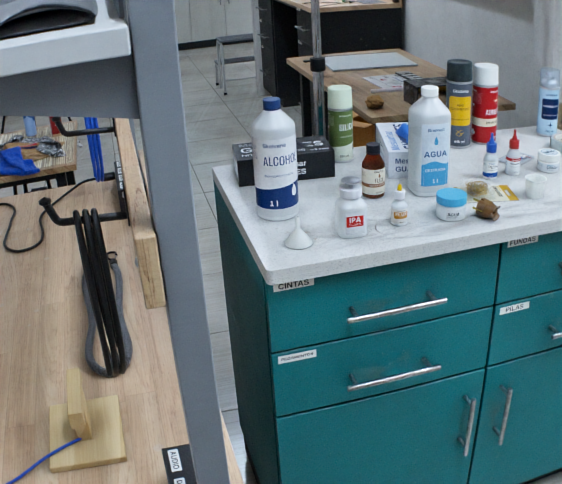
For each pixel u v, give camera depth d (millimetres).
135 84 463
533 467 1705
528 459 1681
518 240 1347
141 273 504
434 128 1372
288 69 5100
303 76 3306
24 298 1158
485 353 1459
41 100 449
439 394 1476
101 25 436
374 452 1503
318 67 2119
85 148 4678
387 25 4038
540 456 1691
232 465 710
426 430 1517
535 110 1949
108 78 456
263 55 5334
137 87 453
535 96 1933
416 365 1419
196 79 6244
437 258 1313
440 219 1343
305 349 1325
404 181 1522
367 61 3154
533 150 1671
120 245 1319
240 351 1719
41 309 1123
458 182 1504
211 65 6744
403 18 4071
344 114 1585
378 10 3982
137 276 1208
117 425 847
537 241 1362
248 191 1516
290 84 5156
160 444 828
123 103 466
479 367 1473
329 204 1432
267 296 1252
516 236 1310
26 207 1520
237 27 7587
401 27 4065
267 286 1242
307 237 1273
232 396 2274
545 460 1707
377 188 1433
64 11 513
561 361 1545
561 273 1374
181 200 495
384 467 1535
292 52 5049
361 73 2980
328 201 1446
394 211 1315
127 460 803
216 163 4225
